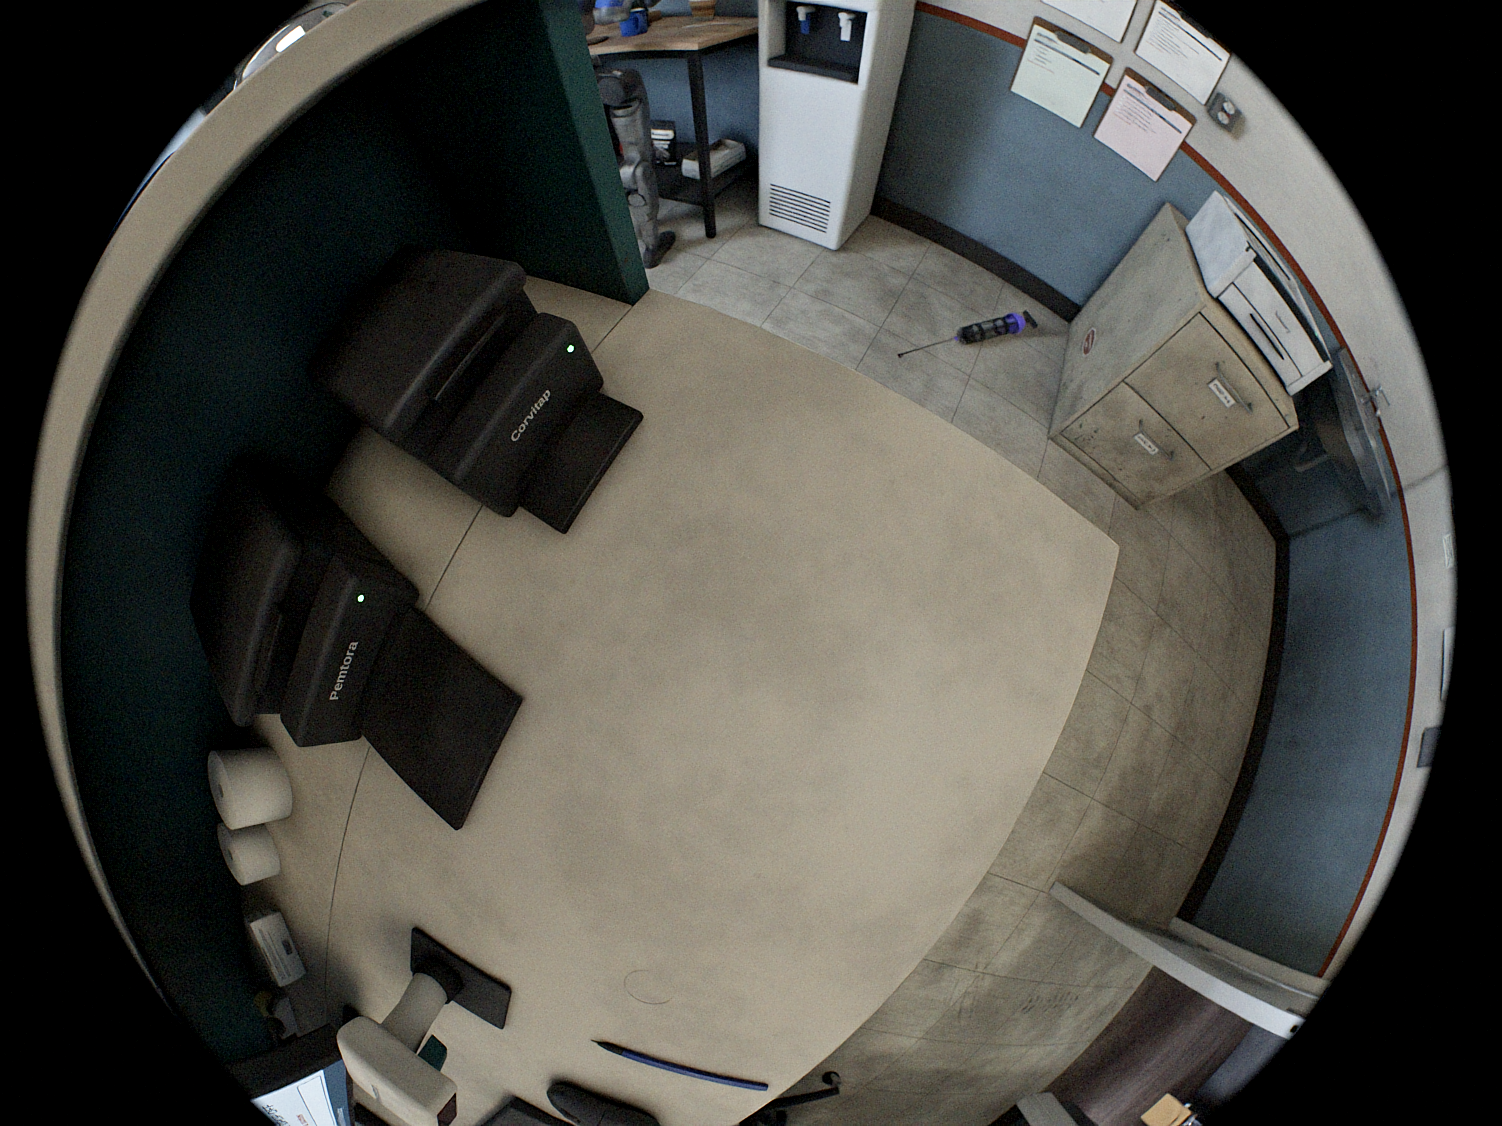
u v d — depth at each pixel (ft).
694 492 0.927
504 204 0.768
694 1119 0.604
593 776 0.826
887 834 0.791
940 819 0.792
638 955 0.744
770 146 2.974
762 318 3.874
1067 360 3.656
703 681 0.858
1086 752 3.071
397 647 0.840
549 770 0.828
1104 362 2.741
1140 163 1.527
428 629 0.846
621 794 0.819
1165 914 2.553
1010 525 0.902
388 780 0.818
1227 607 3.233
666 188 3.745
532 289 1.061
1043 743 0.811
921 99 2.372
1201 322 1.477
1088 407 2.934
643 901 0.773
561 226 0.805
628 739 0.839
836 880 0.776
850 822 0.799
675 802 0.815
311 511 0.728
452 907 0.757
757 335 0.999
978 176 2.937
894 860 0.779
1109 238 2.559
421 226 0.786
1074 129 1.724
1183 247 1.501
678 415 0.962
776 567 0.895
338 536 0.752
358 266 0.689
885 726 0.834
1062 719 0.819
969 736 0.823
